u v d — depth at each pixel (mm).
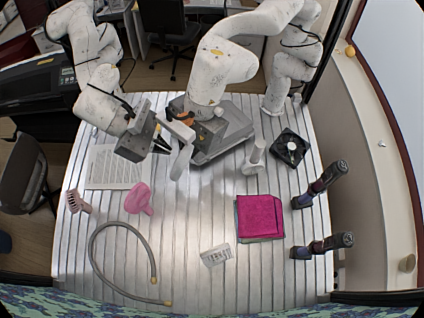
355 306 463
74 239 744
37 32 1842
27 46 2512
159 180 879
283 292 696
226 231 796
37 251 1440
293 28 646
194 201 845
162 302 648
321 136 1580
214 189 869
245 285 703
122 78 2367
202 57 387
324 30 1433
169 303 644
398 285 630
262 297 680
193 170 903
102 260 718
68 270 680
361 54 1277
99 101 482
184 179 884
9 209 1002
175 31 1816
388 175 896
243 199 830
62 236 743
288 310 633
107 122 500
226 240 780
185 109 487
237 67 421
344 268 1061
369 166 978
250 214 803
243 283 706
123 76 2382
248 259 759
